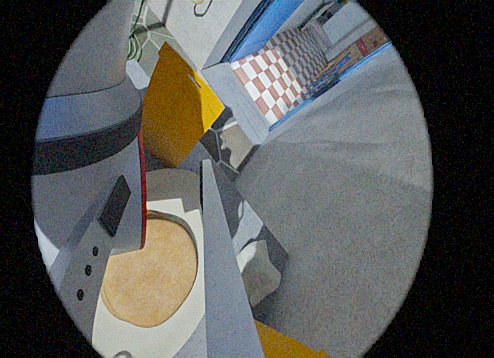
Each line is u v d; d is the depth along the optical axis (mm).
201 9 1330
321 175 680
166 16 1515
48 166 70
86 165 85
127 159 119
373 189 443
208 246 58
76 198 92
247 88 2077
